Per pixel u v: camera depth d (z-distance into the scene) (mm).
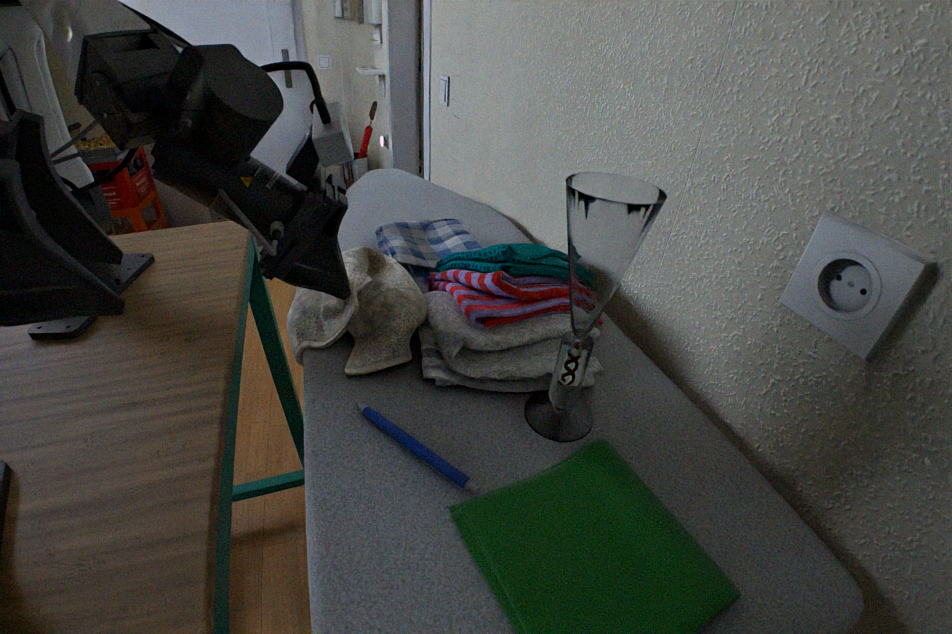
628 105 474
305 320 467
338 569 257
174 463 305
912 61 206
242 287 547
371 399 385
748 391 374
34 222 198
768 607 242
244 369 1633
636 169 480
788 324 327
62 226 265
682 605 238
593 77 526
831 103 264
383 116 2427
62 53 263
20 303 216
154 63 277
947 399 217
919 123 212
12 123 202
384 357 407
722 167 367
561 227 667
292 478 1100
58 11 246
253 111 258
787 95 295
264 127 272
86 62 253
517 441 354
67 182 371
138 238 634
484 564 264
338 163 306
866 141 247
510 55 743
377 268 528
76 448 304
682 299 442
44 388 353
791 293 311
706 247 401
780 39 289
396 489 309
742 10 313
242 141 273
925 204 218
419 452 327
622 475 313
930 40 192
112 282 487
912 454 240
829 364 297
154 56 279
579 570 261
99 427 324
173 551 249
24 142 223
